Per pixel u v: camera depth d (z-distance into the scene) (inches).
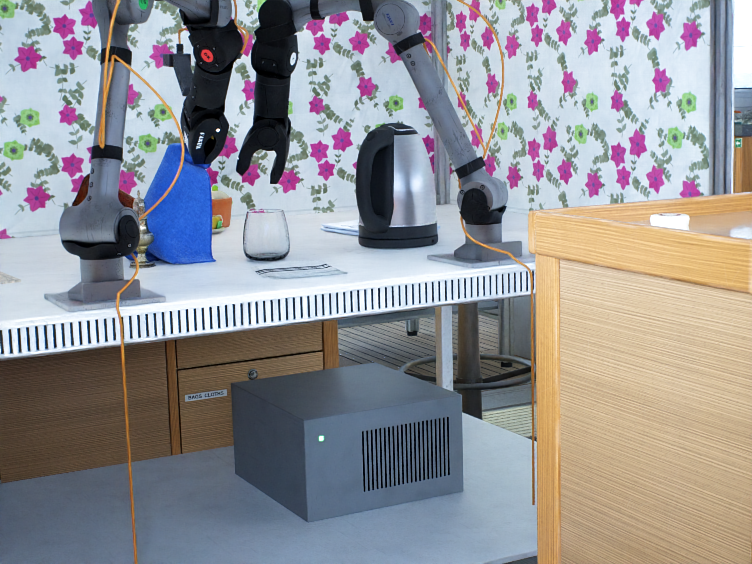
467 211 87.52
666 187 102.22
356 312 80.71
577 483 56.49
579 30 110.10
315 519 100.84
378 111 127.80
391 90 128.20
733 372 47.08
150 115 116.82
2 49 109.87
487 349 206.45
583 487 56.12
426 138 130.77
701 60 97.25
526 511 101.79
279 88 93.37
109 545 96.66
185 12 84.19
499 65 121.39
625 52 105.02
